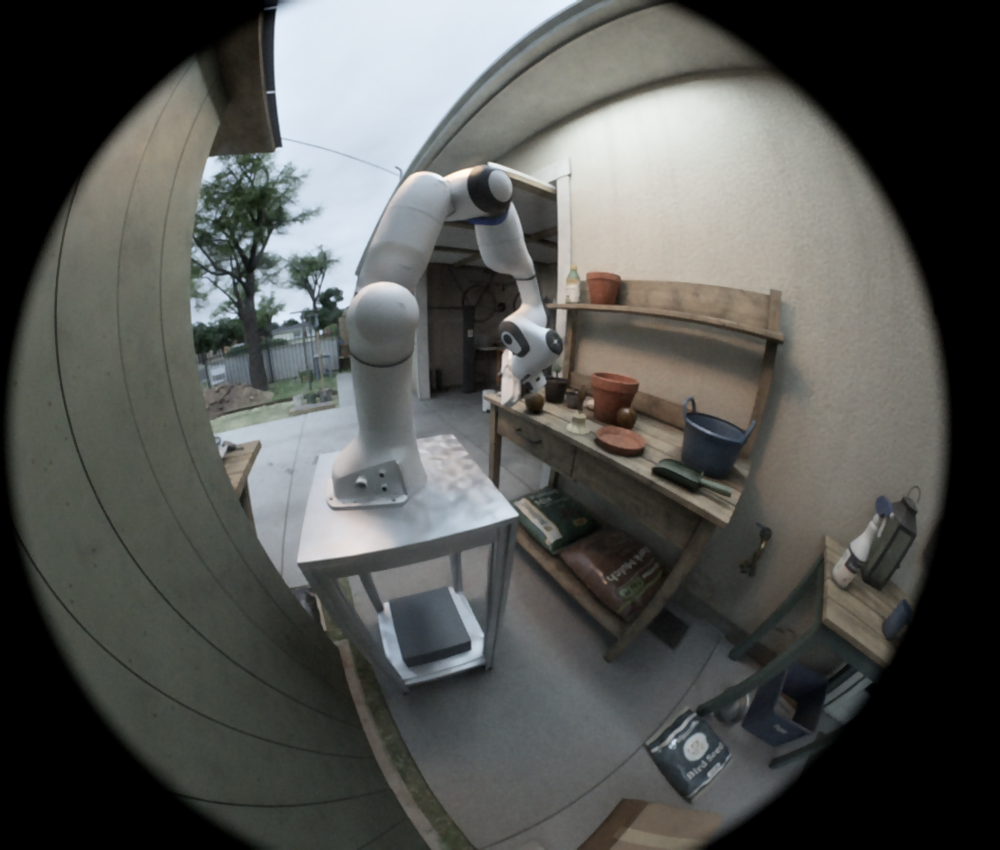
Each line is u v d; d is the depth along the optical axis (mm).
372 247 359
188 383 316
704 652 663
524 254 545
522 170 1268
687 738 302
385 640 800
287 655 399
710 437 531
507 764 426
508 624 1013
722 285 629
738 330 542
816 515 397
